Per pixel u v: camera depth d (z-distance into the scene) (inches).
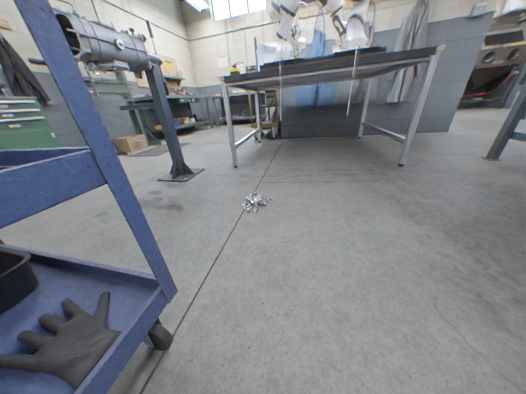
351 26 48.31
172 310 22.86
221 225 38.27
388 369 16.30
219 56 213.43
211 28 202.60
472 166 53.90
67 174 8.77
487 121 111.22
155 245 14.13
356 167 61.40
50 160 8.16
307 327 19.85
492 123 104.85
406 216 35.56
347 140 98.40
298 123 112.67
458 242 28.62
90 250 34.71
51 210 52.11
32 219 48.17
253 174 64.04
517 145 67.09
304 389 15.64
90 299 16.52
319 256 28.54
